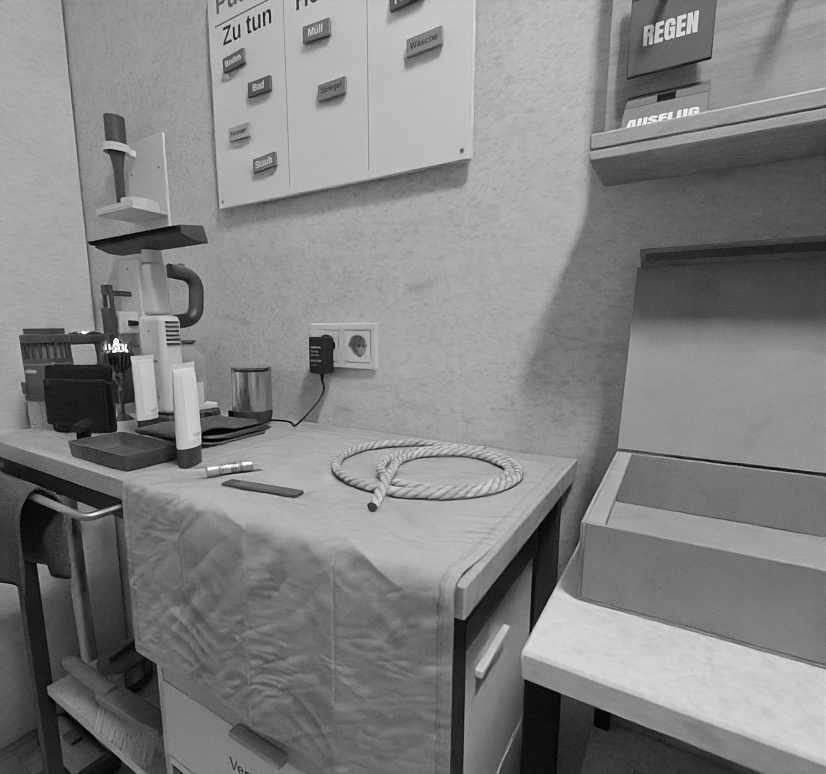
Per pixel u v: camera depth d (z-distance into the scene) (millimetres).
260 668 445
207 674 502
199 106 948
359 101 735
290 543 404
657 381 523
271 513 438
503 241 661
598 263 600
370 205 767
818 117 397
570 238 614
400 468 594
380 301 782
